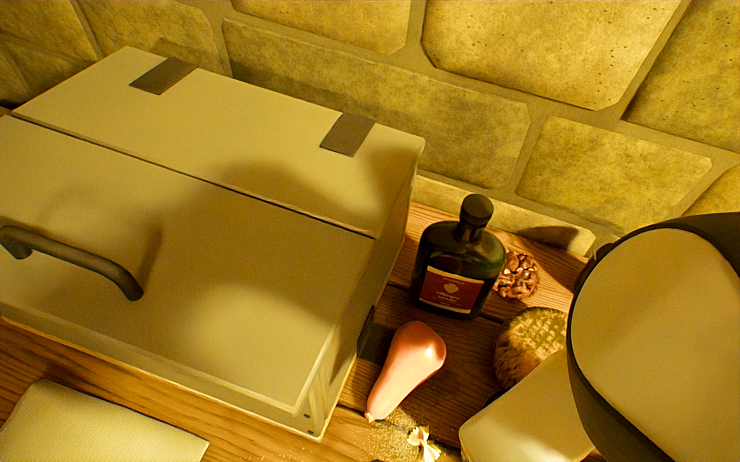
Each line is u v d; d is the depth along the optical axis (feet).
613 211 2.039
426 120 1.981
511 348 1.669
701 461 0.347
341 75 1.941
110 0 2.031
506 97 1.795
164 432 1.444
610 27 1.473
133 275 1.099
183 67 1.709
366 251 1.257
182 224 1.223
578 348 0.505
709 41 1.416
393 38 1.746
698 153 1.720
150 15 2.023
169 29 2.049
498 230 2.324
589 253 2.304
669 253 0.459
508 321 1.765
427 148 2.096
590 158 1.871
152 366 1.445
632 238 0.534
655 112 1.636
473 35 1.631
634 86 1.607
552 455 0.806
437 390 1.709
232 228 1.240
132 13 2.047
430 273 1.687
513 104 1.795
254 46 1.970
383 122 2.062
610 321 0.467
